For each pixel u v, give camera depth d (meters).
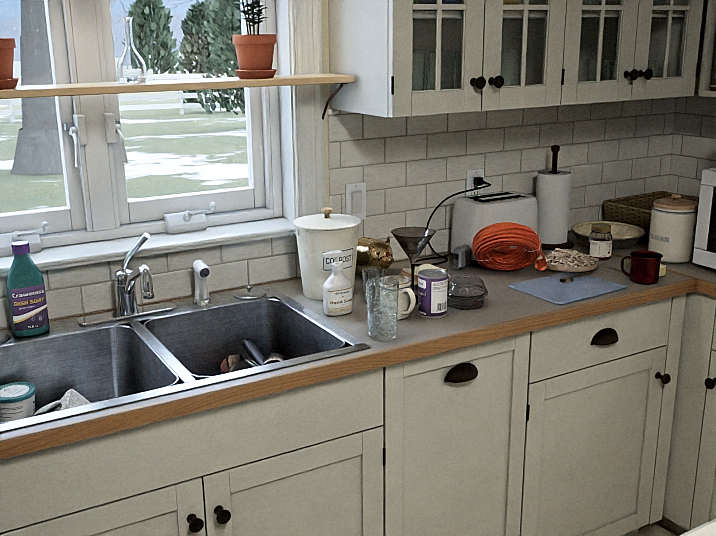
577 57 2.349
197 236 2.240
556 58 2.311
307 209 2.392
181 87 1.966
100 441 1.610
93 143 2.129
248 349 2.171
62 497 1.599
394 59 2.049
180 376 1.740
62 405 1.861
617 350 2.329
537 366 2.181
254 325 2.240
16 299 1.938
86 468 1.609
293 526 1.909
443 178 2.619
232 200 2.396
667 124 3.083
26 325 1.962
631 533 2.720
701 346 2.431
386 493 2.019
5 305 2.036
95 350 2.033
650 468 2.543
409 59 2.071
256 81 2.057
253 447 1.792
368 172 2.473
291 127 2.318
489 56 2.193
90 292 2.134
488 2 2.150
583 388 2.307
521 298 2.229
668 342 2.438
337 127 2.383
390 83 2.070
